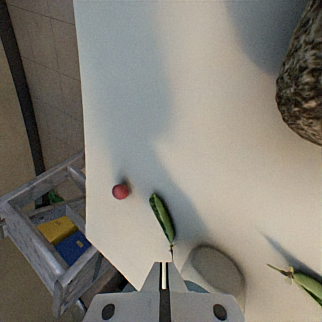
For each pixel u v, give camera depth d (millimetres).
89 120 254
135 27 169
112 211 300
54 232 1946
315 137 78
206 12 134
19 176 2110
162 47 160
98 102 231
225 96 143
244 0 122
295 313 172
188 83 156
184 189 197
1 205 682
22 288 1819
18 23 1551
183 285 124
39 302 1751
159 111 182
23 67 1747
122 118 216
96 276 736
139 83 185
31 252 665
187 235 217
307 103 70
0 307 1704
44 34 1422
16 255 2042
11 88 1738
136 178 238
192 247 219
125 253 318
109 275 1713
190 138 172
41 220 881
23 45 1622
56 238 1909
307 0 108
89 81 227
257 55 125
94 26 195
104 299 96
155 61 168
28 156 2088
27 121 1935
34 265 695
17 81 1751
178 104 168
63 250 1804
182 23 145
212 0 131
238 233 177
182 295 97
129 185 252
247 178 154
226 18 129
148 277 132
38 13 1379
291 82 74
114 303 93
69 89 1486
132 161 232
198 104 157
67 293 579
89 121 255
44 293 1805
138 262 302
